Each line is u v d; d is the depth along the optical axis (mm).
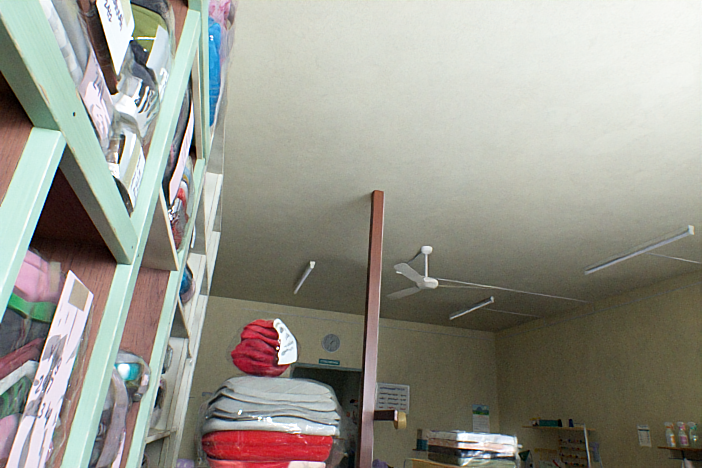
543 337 6949
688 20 2033
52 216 580
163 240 1009
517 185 3444
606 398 5640
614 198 3529
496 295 6117
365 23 2162
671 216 3739
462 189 3554
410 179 3466
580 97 2528
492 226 4138
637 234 4094
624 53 2226
